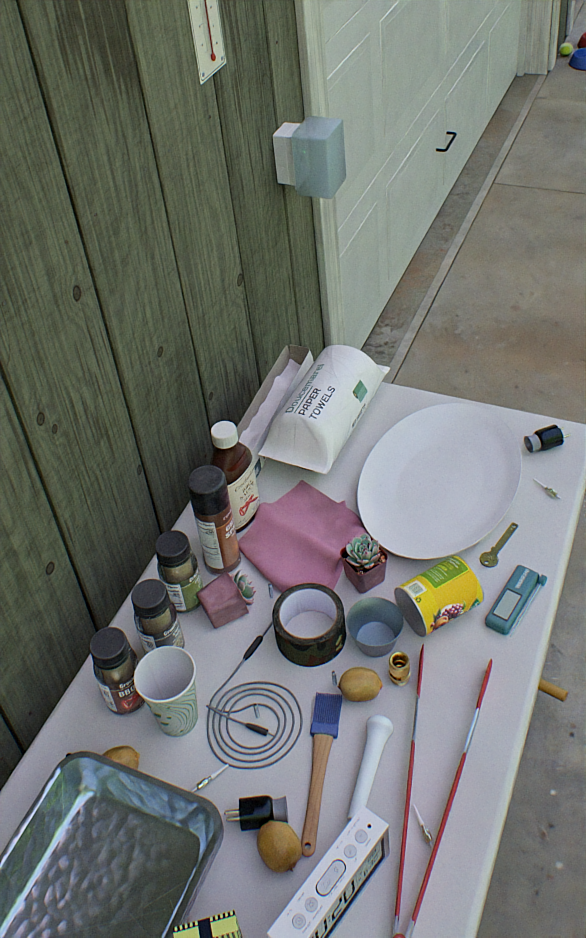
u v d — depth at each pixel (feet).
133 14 4.144
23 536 4.055
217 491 4.378
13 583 4.047
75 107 3.873
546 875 5.640
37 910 3.487
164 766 3.954
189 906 3.318
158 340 4.848
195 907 3.494
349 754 3.924
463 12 11.207
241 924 3.434
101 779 3.795
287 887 3.523
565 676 6.687
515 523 4.811
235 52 5.090
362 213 9.026
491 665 4.124
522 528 4.792
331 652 4.254
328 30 7.474
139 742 4.051
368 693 4.023
